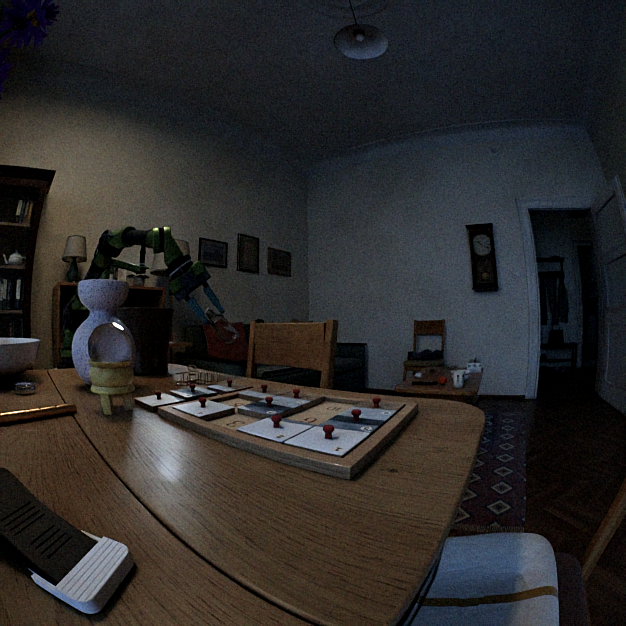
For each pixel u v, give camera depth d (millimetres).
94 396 419
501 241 2845
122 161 2180
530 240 2611
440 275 3310
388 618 72
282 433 291
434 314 3358
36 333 1639
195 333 2690
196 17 1327
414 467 225
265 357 1124
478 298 3038
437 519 145
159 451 253
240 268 3383
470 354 3088
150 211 2489
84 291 454
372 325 3835
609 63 686
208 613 74
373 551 124
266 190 3746
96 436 258
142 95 2153
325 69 2186
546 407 2199
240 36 1662
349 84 2408
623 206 1259
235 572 107
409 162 3473
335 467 222
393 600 83
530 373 2615
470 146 2954
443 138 3132
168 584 88
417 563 107
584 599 115
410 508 164
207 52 1804
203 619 70
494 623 151
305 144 3696
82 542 88
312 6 1338
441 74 2013
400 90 2411
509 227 2771
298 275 4245
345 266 4067
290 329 1065
